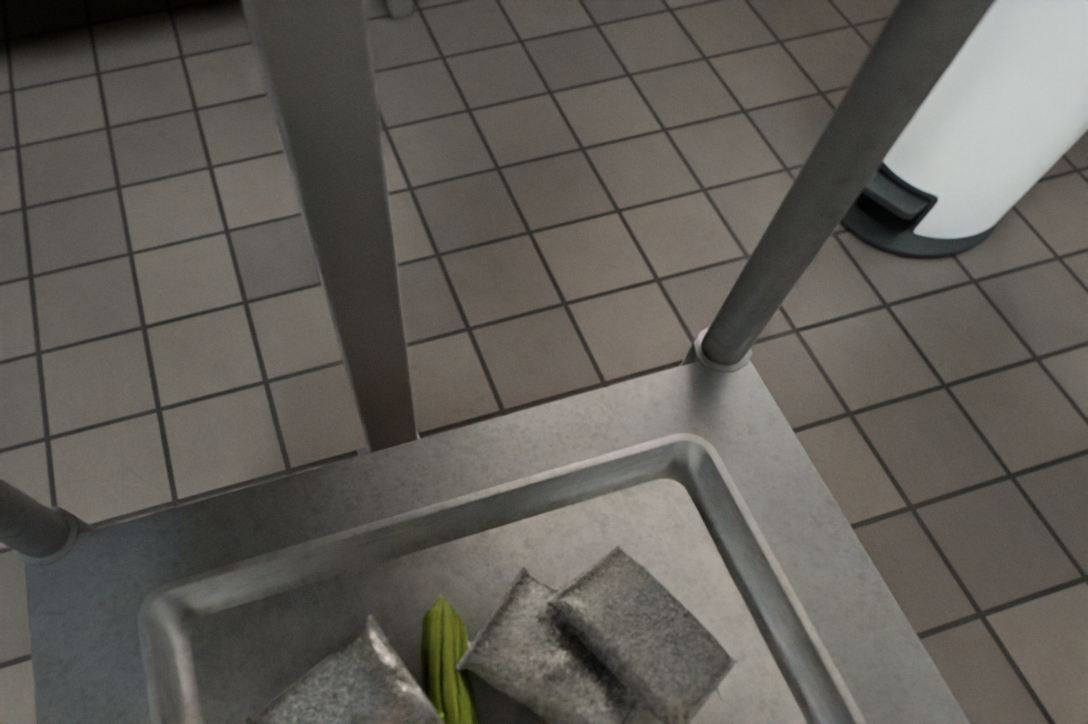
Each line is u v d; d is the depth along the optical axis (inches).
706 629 14.73
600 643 13.44
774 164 36.14
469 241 34.06
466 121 37.55
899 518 27.99
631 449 16.29
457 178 35.81
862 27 40.68
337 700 13.40
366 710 13.18
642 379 18.86
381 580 15.88
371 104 12.19
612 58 39.63
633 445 18.03
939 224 32.41
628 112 37.79
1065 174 35.77
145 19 41.23
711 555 16.10
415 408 30.18
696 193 35.32
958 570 27.08
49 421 29.98
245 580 15.45
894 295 32.61
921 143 30.17
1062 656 25.71
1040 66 25.57
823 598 16.35
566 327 31.92
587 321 32.05
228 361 31.22
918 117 29.81
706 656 14.12
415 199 35.22
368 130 12.65
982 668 25.54
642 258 33.58
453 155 36.49
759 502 17.36
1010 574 27.01
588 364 31.08
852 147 12.36
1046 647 25.85
